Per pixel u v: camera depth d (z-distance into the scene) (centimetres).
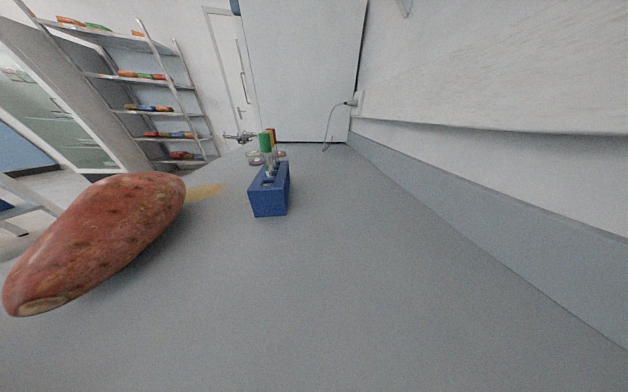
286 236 20.7
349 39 58.7
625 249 11.9
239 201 28.3
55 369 10.7
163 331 11.9
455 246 19.9
